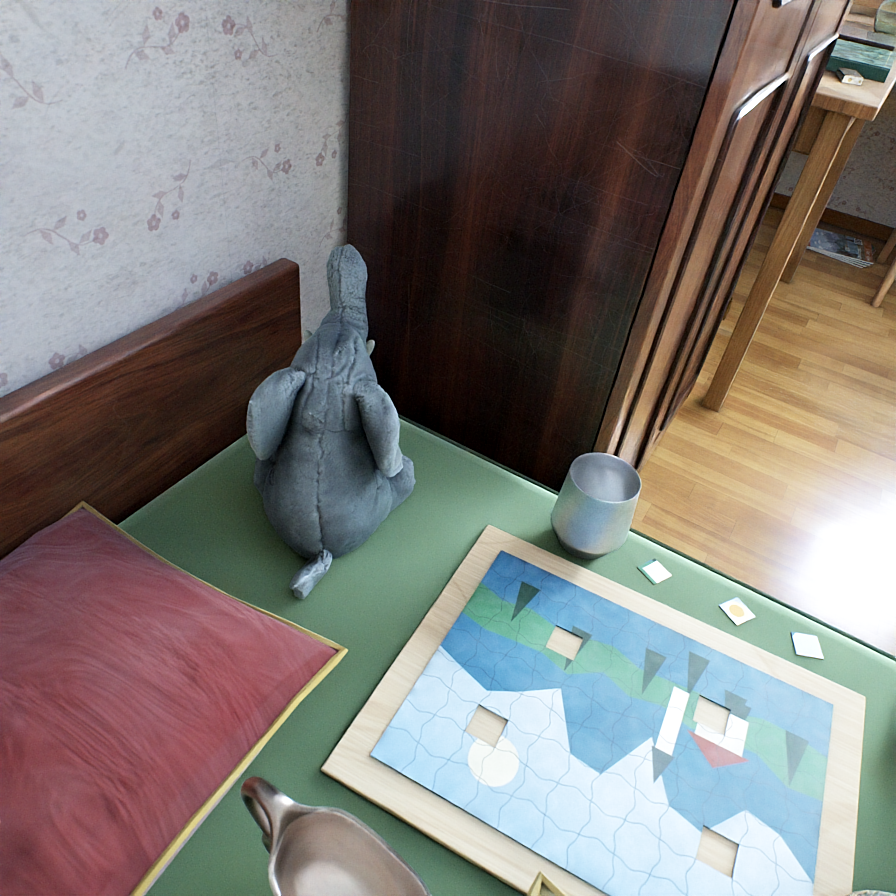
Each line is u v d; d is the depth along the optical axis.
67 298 0.692
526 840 0.576
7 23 0.548
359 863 0.509
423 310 1.007
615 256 0.816
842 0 1.122
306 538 0.726
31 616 0.556
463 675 0.680
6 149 0.586
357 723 0.635
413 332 1.039
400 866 0.469
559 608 0.751
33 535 0.665
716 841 0.594
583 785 0.614
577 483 0.825
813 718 0.688
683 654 0.726
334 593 0.743
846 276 2.546
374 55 0.842
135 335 0.744
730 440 1.752
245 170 0.820
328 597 0.739
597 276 0.841
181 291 0.814
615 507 0.747
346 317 0.747
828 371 2.047
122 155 0.678
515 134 0.803
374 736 0.628
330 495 0.714
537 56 0.746
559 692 0.678
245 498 0.828
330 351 0.695
